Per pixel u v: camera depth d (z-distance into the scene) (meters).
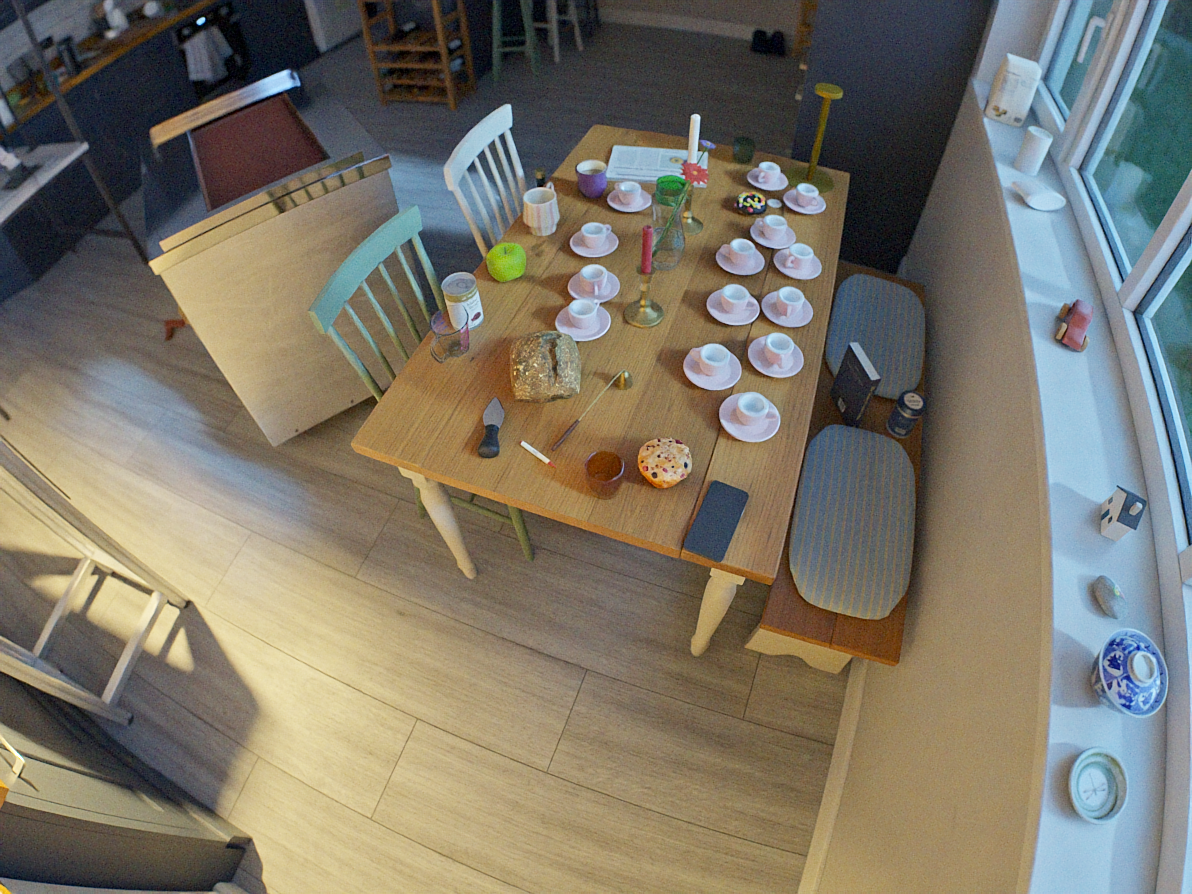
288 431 2.004
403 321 1.986
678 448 1.088
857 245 2.582
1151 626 0.682
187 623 1.734
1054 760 0.599
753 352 1.295
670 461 1.069
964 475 1.248
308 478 2.047
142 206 3.250
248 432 2.169
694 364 1.283
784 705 1.599
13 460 1.086
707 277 1.459
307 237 1.571
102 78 2.817
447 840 1.409
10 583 1.784
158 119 3.351
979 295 1.410
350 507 1.979
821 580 1.305
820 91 1.470
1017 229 1.202
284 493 2.013
